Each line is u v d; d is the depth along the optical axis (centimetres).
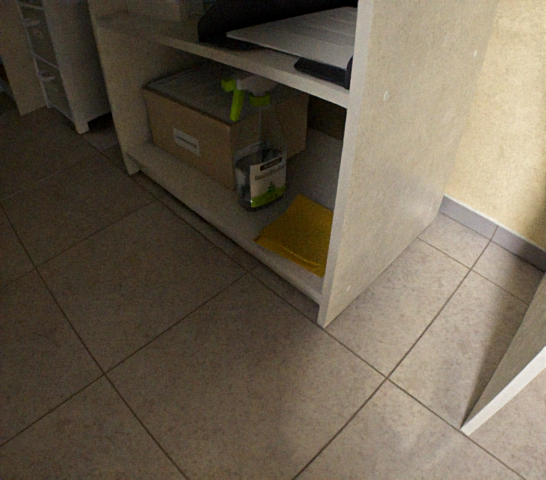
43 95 131.5
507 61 58.9
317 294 60.9
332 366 59.3
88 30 99.6
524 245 72.8
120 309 67.4
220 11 50.9
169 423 52.5
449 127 60.9
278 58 46.0
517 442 47.9
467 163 75.4
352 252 55.3
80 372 58.0
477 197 77.4
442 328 63.6
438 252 76.9
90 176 97.8
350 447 49.8
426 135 54.4
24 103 127.5
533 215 69.1
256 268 74.4
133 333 63.8
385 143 45.3
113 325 64.9
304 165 86.1
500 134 66.8
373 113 39.6
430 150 59.0
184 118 77.9
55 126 120.5
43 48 114.8
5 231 82.7
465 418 51.5
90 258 76.5
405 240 73.8
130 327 64.7
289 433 51.6
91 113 114.6
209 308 67.7
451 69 49.8
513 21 54.5
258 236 69.4
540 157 62.8
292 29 52.6
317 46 46.4
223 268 74.5
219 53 48.9
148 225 83.6
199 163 83.4
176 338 63.2
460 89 56.4
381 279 72.0
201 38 51.3
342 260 54.0
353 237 52.6
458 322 64.3
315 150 90.7
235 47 47.6
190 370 59.0
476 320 64.4
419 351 60.6
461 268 73.5
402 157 51.5
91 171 99.5
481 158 72.4
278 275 73.1
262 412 54.0
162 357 60.6
